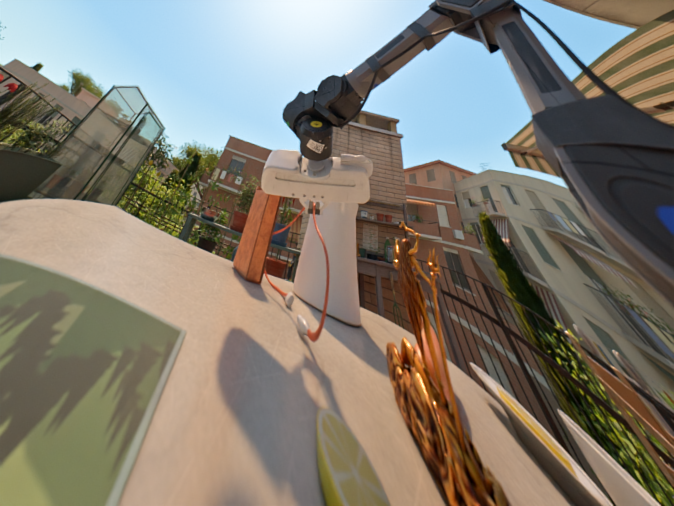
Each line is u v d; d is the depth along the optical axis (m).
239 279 0.293
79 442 0.097
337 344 0.220
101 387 0.109
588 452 0.328
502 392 0.328
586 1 1.745
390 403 0.194
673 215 0.093
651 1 1.617
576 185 0.107
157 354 0.126
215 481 0.106
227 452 0.113
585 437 0.351
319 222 0.407
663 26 1.348
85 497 0.091
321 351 0.197
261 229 0.372
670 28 1.347
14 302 0.132
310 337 0.193
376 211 2.349
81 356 0.116
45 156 1.194
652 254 0.091
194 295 0.194
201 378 0.129
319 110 0.354
